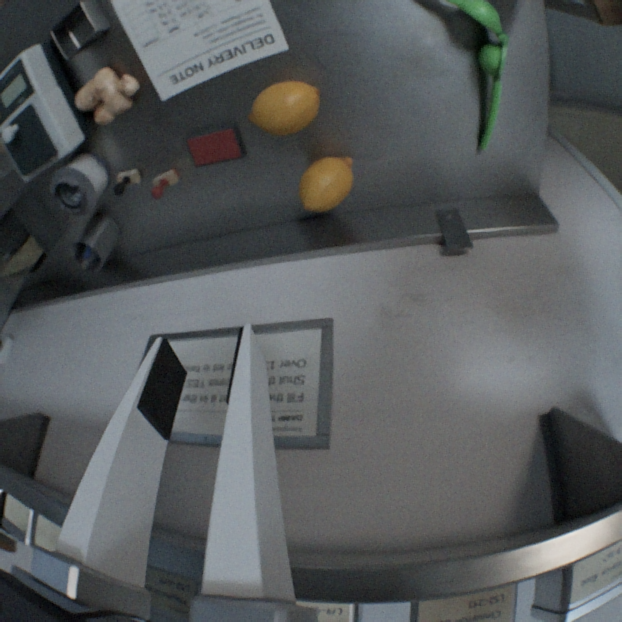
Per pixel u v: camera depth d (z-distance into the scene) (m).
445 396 0.368
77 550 0.053
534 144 0.444
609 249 0.423
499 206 0.518
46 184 0.539
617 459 0.162
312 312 0.496
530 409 0.326
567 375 0.333
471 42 0.338
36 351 0.618
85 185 0.477
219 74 0.408
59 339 0.618
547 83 0.355
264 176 0.547
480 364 0.380
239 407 0.087
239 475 0.070
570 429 0.253
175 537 0.204
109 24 0.313
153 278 0.622
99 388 0.500
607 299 0.373
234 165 0.531
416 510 0.296
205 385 0.451
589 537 0.095
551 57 0.856
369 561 0.152
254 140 0.495
